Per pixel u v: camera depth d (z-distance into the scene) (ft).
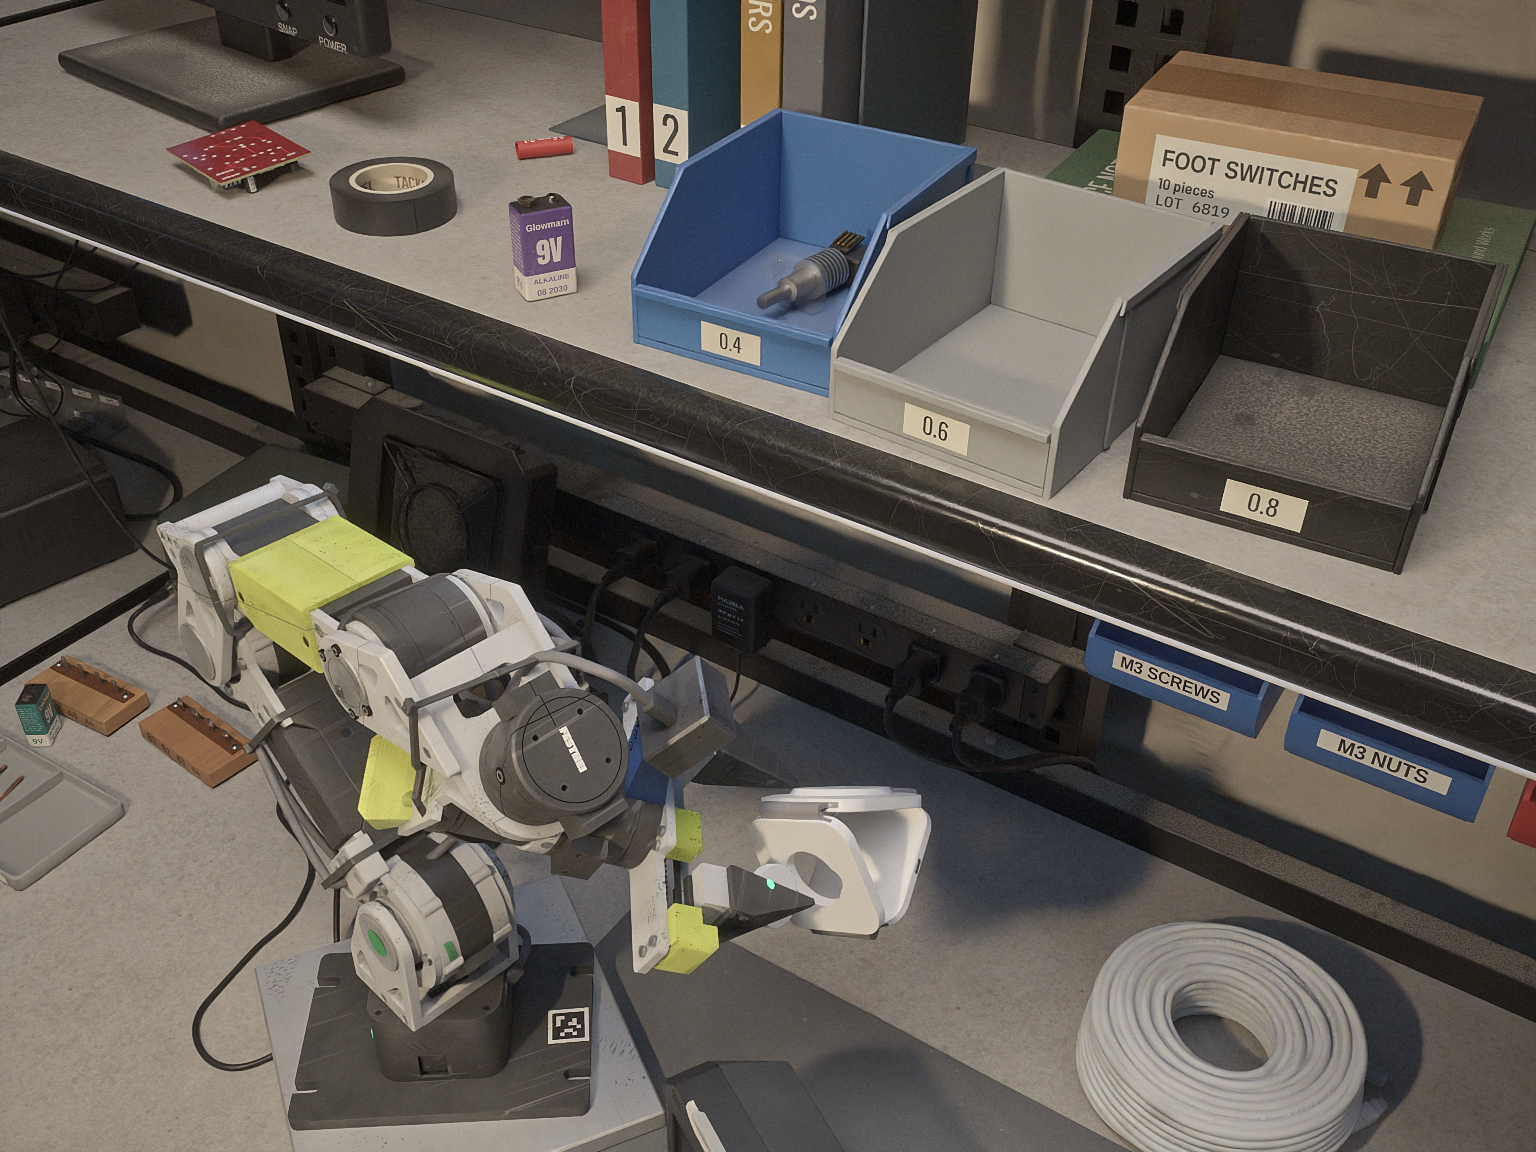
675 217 2.246
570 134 2.978
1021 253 2.283
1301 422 2.070
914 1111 3.081
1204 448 1.848
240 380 5.883
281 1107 3.077
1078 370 2.185
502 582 2.405
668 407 2.130
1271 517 1.843
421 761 2.283
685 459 2.167
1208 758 4.119
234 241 2.555
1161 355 1.884
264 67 3.162
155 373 6.212
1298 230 2.082
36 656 4.280
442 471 4.071
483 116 3.069
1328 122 2.286
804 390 2.149
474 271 2.464
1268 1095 2.909
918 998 3.320
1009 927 3.488
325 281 2.441
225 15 3.222
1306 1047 3.019
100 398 5.257
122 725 4.006
